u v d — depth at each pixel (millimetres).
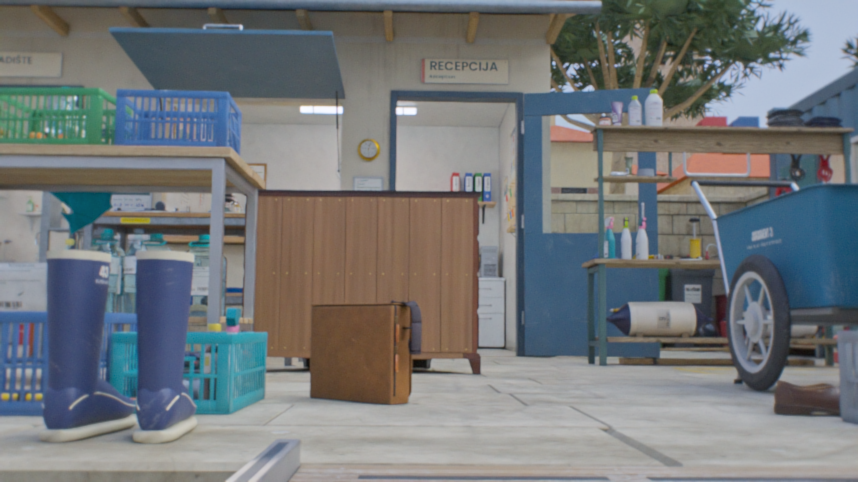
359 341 2409
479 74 6607
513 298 7899
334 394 2463
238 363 2132
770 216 3053
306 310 3906
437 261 3928
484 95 6577
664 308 5031
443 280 3918
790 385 2228
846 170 5055
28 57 6537
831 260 2705
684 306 5051
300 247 3937
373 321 2379
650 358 5098
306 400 2454
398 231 3943
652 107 5098
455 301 3908
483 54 6638
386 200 3958
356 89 6585
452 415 2067
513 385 3180
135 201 6447
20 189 3531
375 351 2363
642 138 5076
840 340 2027
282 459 1135
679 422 1959
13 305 3100
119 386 2037
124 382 2142
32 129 3267
